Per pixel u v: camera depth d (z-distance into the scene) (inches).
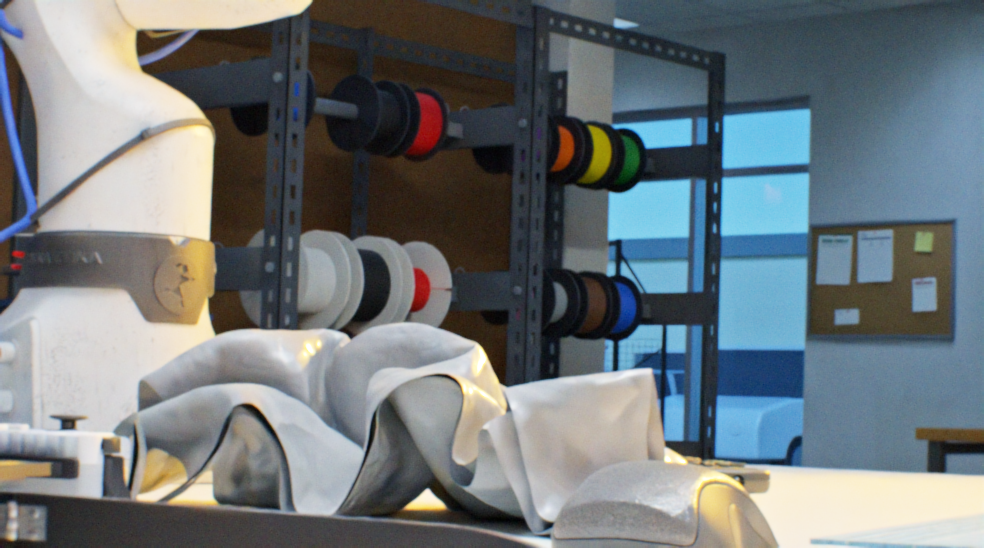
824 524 37.68
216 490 36.89
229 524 14.23
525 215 131.61
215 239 137.16
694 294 148.62
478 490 32.49
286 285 115.29
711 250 146.57
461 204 155.81
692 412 463.61
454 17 155.50
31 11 49.51
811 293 438.89
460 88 155.91
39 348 48.26
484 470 32.32
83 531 14.43
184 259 49.31
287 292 122.83
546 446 32.18
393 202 150.20
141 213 48.88
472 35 157.03
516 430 32.14
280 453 33.94
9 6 49.97
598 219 163.60
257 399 33.98
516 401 32.11
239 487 36.18
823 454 434.71
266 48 140.87
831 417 433.99
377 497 34.40
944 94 420.49
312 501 34.21
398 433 34.36
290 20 115.78
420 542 13.91
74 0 49.56
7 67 124.51
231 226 138.26
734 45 457.27
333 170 145.61
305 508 33.97
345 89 129.70
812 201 440.78
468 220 156.38
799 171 447.25
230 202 138.22
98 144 48.85
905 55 427.35
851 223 432.97
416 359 36.02
